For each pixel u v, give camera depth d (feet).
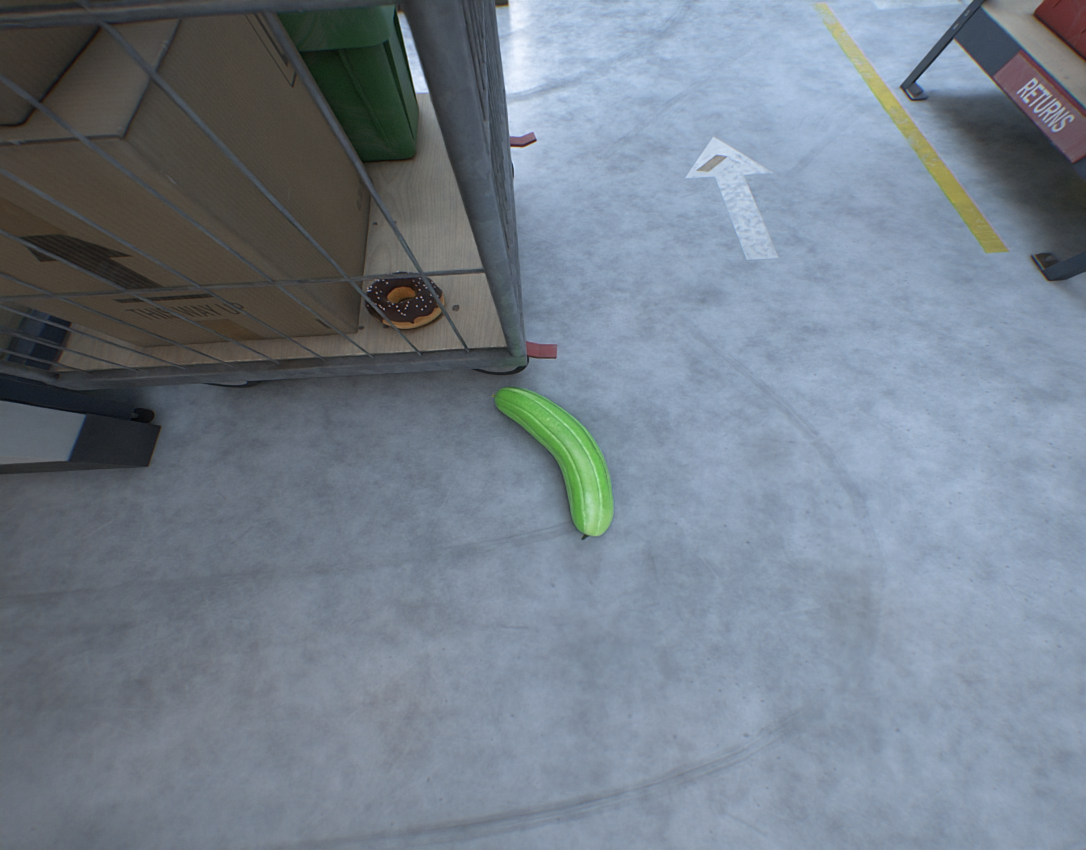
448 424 1.944
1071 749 1.377
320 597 1.651
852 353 2.027
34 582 1.712
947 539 1.660
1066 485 1.731
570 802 1.365
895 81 2.920
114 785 1.425
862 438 1.846
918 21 3.228
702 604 1.593
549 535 1.719
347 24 1.219
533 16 3.461
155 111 0.709
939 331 2.061
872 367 1.991
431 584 1.657
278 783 1.412
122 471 1.902
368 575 1.679
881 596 1.584
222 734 1.474
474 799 1.376
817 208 2.438
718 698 1.468
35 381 1.568
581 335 2.125
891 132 2.696
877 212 2.408
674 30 3.296
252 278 1.046
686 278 2.255
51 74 0.685
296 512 1.796
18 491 1.879
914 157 2.590
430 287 0.936
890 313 2.115
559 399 1.978
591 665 1.523
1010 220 2.347
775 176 2.562
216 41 0.882
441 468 1.856
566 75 3.089
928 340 2.042
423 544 1.722
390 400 2.007
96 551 1.756
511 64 3.175
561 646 1.551
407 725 1.467
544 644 1.556
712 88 2.960
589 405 1.959
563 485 1.805
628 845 1.316
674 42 3.224
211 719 1.494
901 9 3.309
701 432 1.884
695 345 2.076
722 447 1.851
